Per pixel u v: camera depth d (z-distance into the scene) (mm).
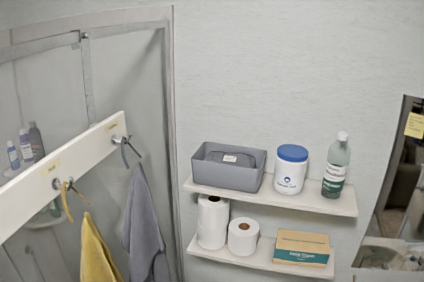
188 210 1217
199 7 874
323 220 1046
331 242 1074
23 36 1108
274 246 1092
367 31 746
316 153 953
